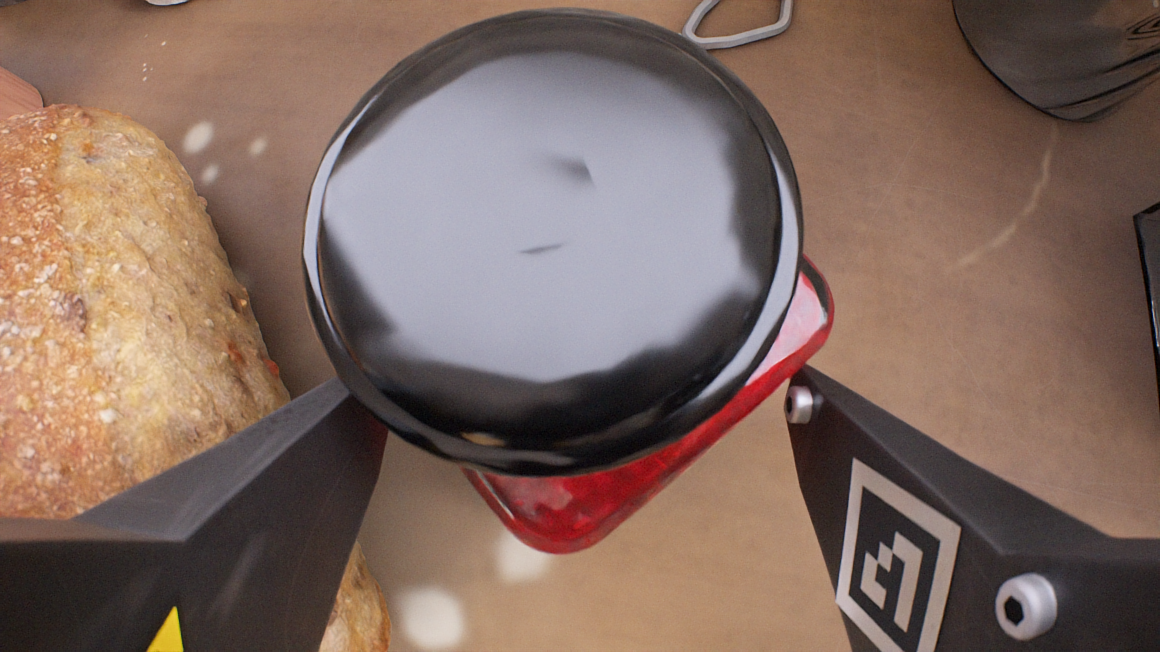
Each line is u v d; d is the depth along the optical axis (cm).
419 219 7.6
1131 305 16.2
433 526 16.3
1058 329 16.3
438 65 8.2
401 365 7.2
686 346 7.0
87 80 21.6
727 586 15.4
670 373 7.0
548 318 7.2
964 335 16.5
